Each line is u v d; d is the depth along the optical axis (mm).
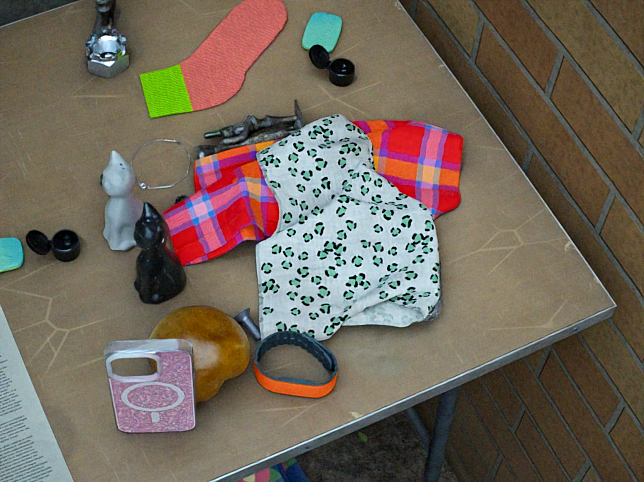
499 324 1213
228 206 1239
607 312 1236
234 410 1143
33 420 1122
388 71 1390
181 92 1350
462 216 1284
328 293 1208
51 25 1401
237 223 1220
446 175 1305
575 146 1262
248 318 1185
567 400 1484
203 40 1399
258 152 1282
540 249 1267
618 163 1197
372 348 1190
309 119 1343
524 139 1359
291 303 1196
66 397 1138
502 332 1208
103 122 1324
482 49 1373
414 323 1208
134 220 1207
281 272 1217
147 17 1415
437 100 1370
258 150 1294
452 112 1362
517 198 1301
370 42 1413
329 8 1440
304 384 1133
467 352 1193
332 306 1193
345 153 1283
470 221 1281
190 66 1372
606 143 1204
